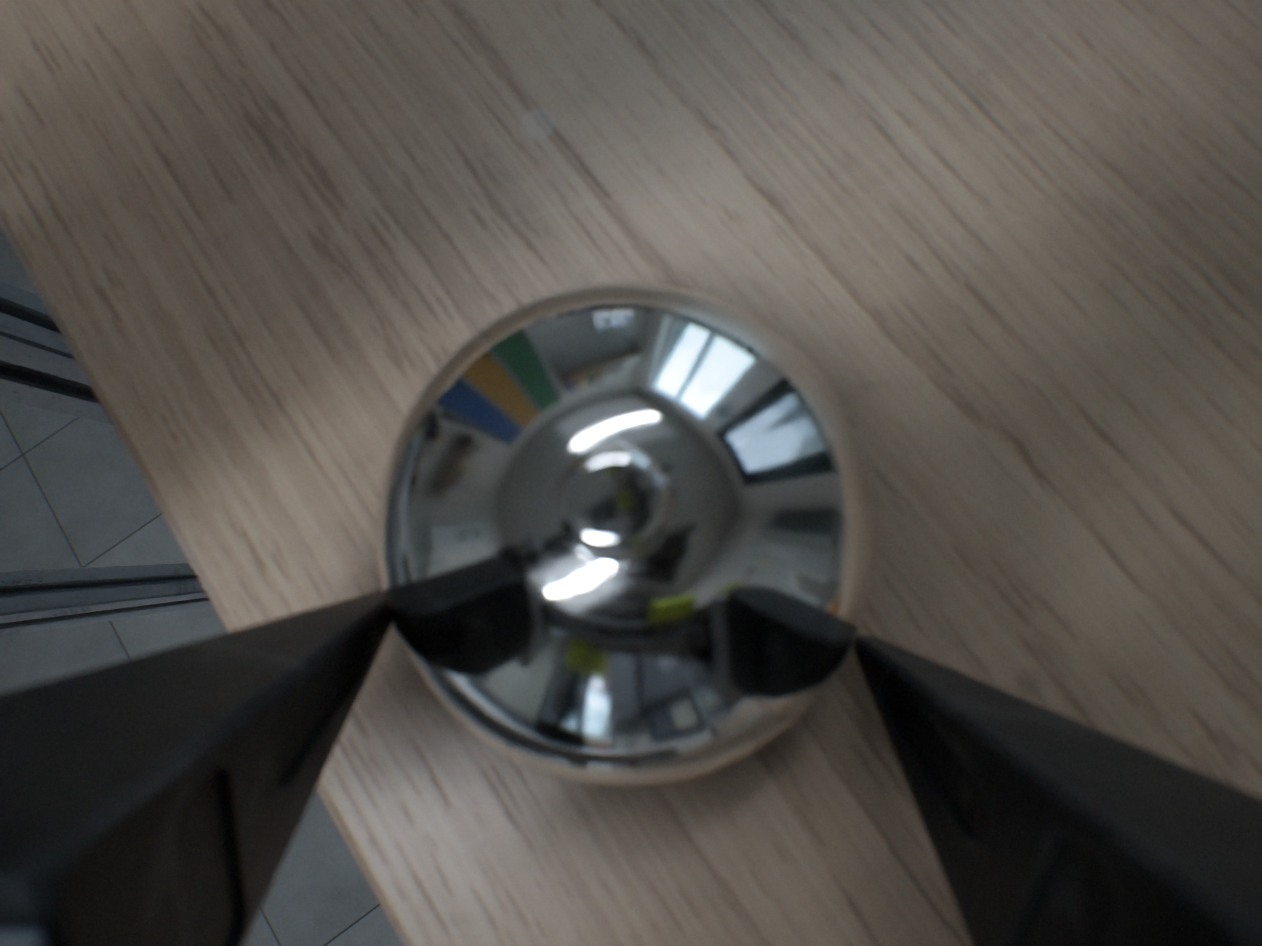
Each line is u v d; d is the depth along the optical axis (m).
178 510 0.114
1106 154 0.116
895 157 0.119
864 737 0.101
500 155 0.123
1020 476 0.107
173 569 0.598
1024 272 0.113
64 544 1.153
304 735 0.067
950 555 0.105
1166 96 0.118
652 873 0.099
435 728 0.105
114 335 0.121
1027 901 0.056
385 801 0.103
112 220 0.125
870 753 0.101
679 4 0.127
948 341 0.112
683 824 0.100
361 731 0.106
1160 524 0.104
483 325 0.117
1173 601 0.102
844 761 0.101
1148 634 0.102
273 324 0.120
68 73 0.132
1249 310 0.110
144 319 0.121
